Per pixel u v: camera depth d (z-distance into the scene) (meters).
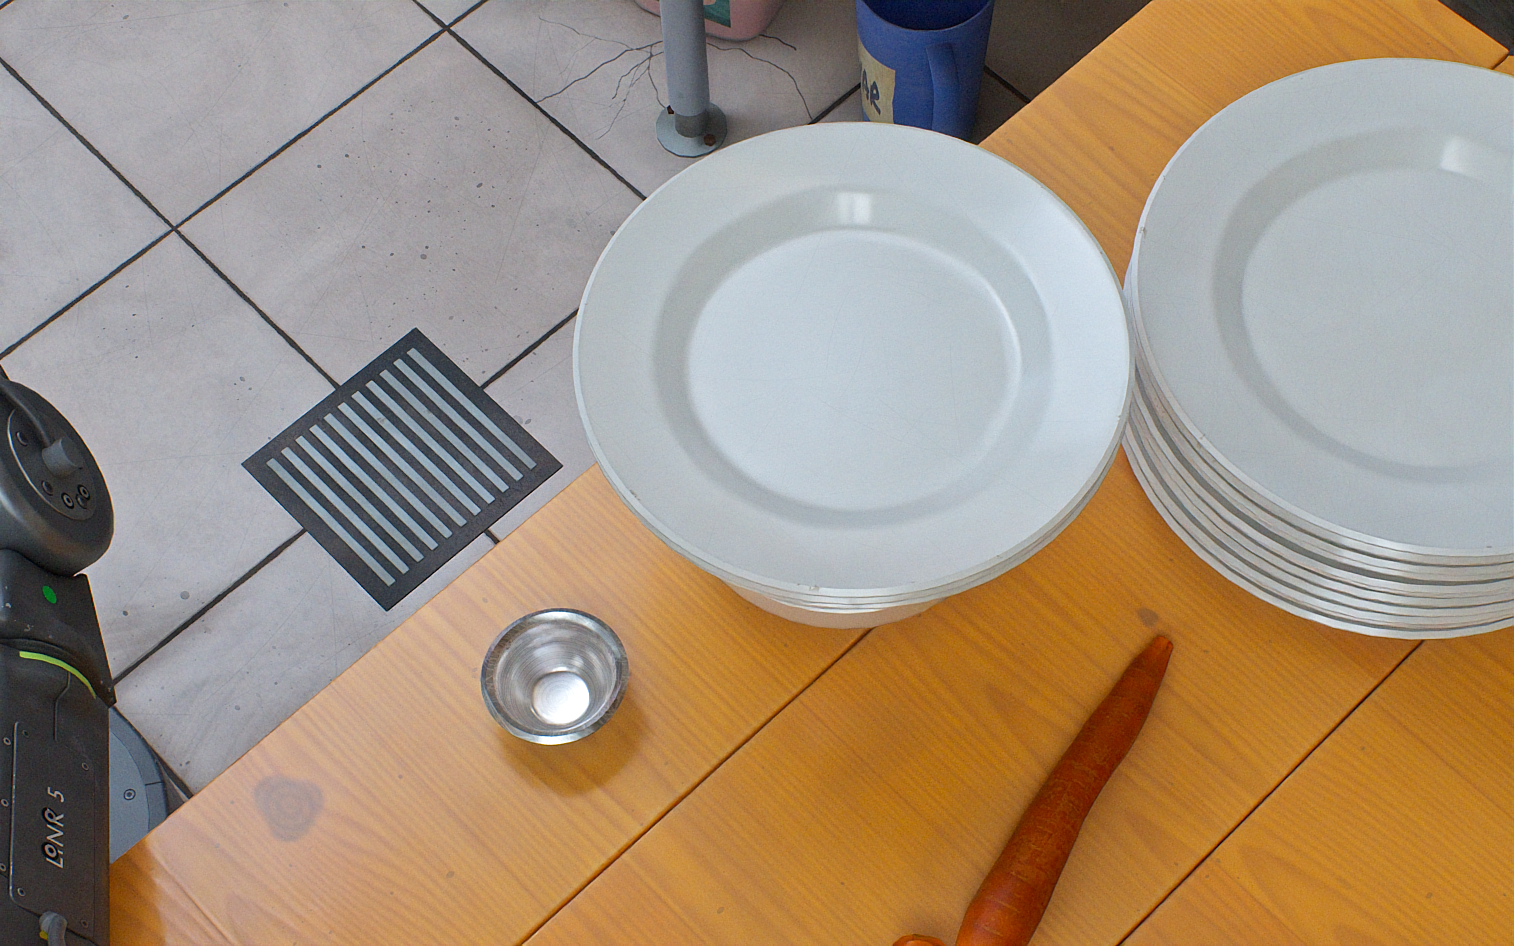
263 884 1.056
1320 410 1.054
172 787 1.822
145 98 2.394
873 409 1.005
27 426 1.102
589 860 1.056
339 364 2.240
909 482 0.988
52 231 2.322
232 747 2.062
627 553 1.127
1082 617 1.104
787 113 2.360
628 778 1.074
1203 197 1.093
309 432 2.205
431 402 2.216
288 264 2.295
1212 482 1.050
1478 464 1.038
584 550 1.128
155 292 2.285
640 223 1.038
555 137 2.355
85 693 1.051
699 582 1.118
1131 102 1.240
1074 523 1.127
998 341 1.019
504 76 2.392
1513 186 1.104
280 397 2.226
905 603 0.963
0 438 1.077
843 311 1.029
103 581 2.142
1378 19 1.260
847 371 1.014
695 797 1.069
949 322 1.025
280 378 2.235
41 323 2.272
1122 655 1.094
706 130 2.344
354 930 1.044
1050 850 1.027
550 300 2.266
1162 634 1.099
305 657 2.100
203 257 2.302
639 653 1.102
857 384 1.011
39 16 2.447
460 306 2.266
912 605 1.051
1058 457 0.977
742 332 1.026
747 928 1.039
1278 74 1.245
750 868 1.052
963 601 1.110
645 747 1.080
